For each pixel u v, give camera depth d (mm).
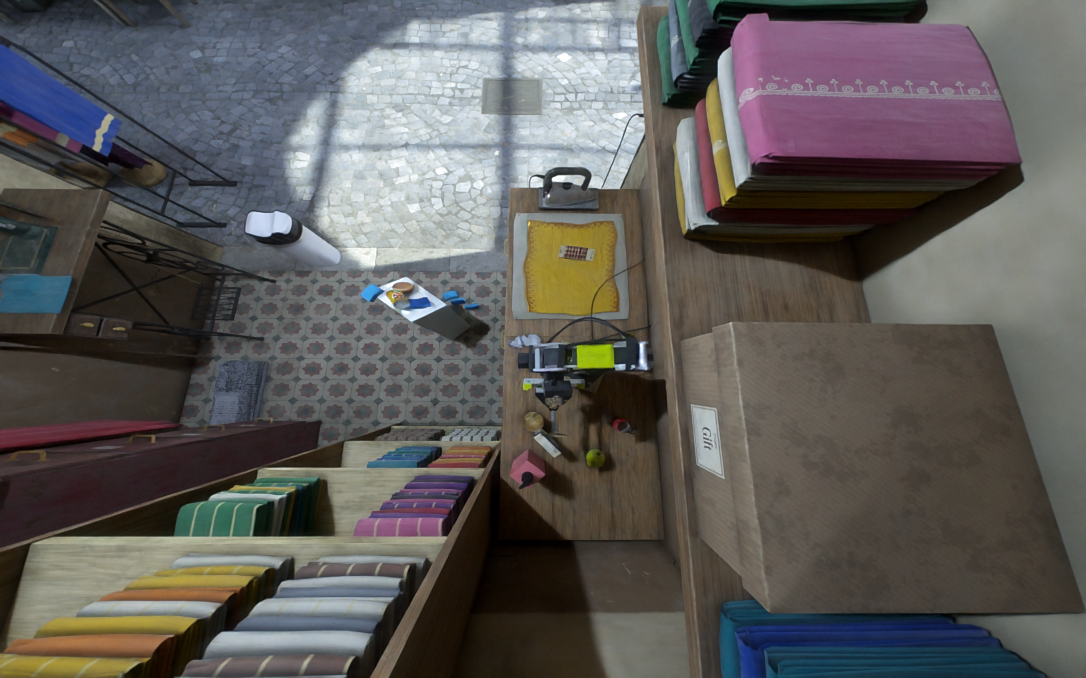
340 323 1759
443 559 396
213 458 1089
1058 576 187
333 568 398
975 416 207
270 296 1789
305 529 726
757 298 314
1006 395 210
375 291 1159
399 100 2109
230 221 1892
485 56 2206
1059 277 200
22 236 1004
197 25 2234
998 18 228
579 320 563
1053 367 202
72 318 1016
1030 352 212
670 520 761
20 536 680
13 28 2207
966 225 244
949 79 212
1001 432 205
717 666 245
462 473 794
